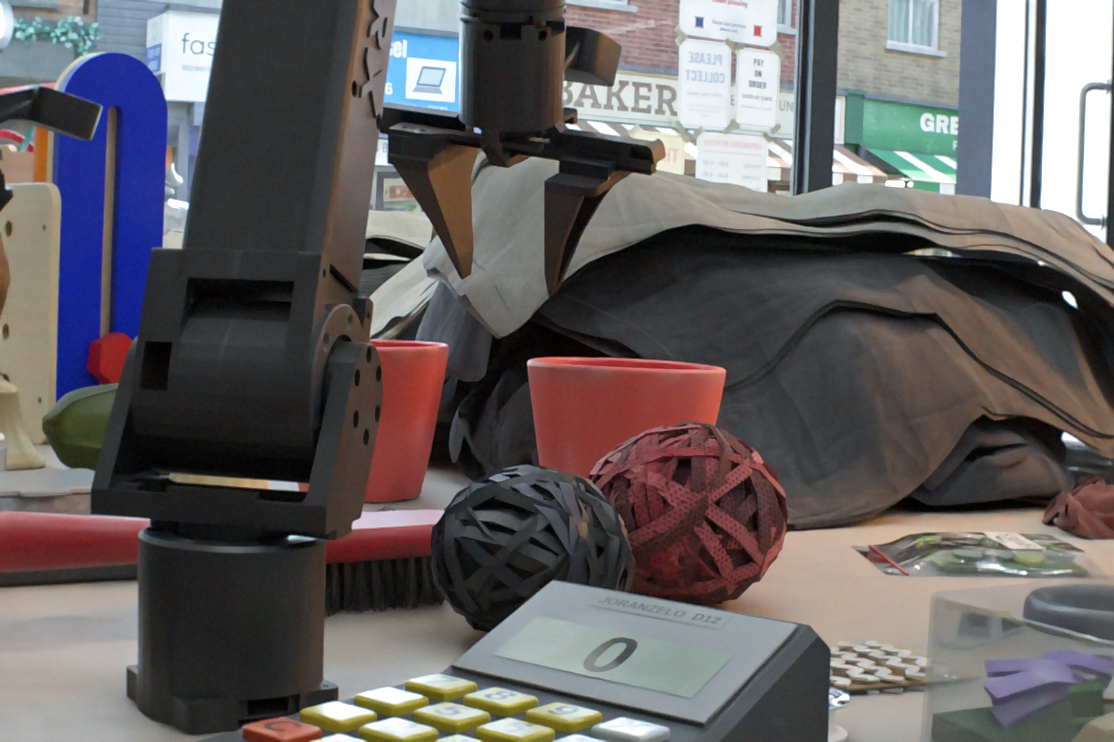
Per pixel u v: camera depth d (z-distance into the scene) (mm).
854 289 1134
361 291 1597
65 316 1251
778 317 1118
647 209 1130
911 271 1178
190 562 515
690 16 3958
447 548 647
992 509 1108
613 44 977
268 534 534
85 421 1055
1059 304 1273
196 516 526
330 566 715
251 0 569
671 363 984
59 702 539
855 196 1203
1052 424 1139
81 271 1258
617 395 892
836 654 637
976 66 4901
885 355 1096
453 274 1116
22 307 1262
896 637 699
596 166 901
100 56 1254
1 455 982
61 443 1055
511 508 647
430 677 507
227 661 517
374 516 742
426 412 1038
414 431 1032
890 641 690
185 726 512
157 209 1303
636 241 1114
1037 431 1203
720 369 928
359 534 705
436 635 672
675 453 725
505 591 633
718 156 4027
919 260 1242
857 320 1118
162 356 553
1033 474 1105
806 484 1034
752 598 775
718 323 1122
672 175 1242
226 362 533
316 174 549
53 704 536
